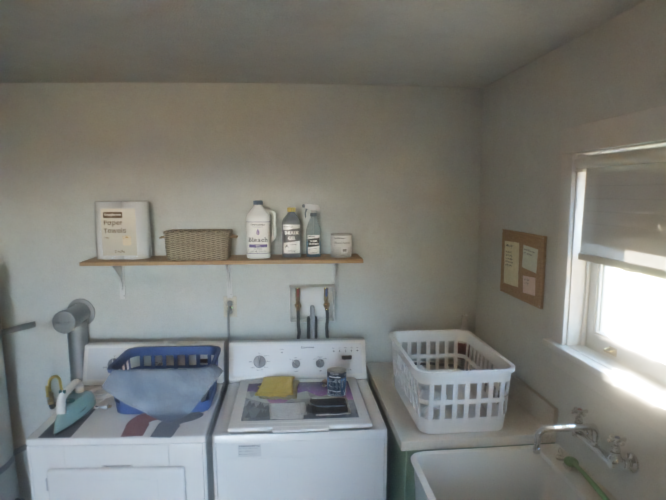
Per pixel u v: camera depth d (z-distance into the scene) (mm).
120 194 2521
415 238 2672
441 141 2621
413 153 2616
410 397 2045
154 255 2572
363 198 2624
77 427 1928
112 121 2475
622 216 1529
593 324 1776
